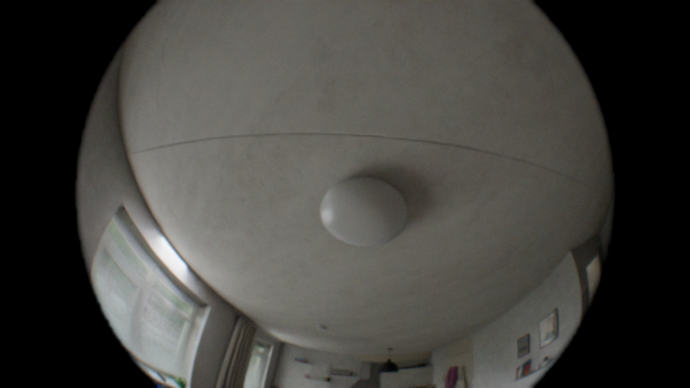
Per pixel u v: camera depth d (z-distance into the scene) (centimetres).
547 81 24.9
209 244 98.9
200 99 45.6
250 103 46.7
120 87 31.6
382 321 140.6
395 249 76.3
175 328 97.5
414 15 28.4
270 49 37.1
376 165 54.7
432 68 36.3
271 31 33.8
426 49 33.6
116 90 30.4
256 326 245.3
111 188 50.4
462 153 48.4
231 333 187.6
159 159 62.8
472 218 62.1
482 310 128.6
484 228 64.4
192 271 143.1
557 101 26.8
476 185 53.7
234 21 30.3
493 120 40.3
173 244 119.3
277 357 323.8
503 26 21.3
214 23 29.3
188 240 104.2
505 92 34.3
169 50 31.2
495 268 82.0
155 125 51.3
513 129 39.9
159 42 26.4
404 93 41.6
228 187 67.0
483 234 66.5
